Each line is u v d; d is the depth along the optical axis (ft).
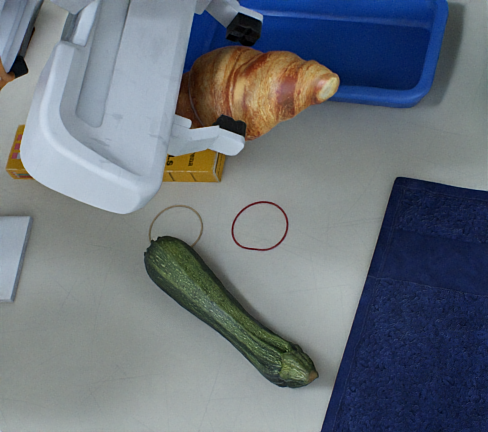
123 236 2.713
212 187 2.711
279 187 2.656
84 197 1.809
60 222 2.788
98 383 2.531
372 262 2.473
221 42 2.915
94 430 2.475
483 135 2.569
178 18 1.914
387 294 2.424
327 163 2.652
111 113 1.781
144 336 2.559
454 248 2.433
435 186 2.523
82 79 1.781
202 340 2.512
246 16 2.025
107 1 1.873
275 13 2.909
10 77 1.789
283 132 2.732
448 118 2.619
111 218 2.750
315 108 2.741
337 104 2.728
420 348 2.340
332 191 2.609
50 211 2.815
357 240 2.527
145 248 2.678
